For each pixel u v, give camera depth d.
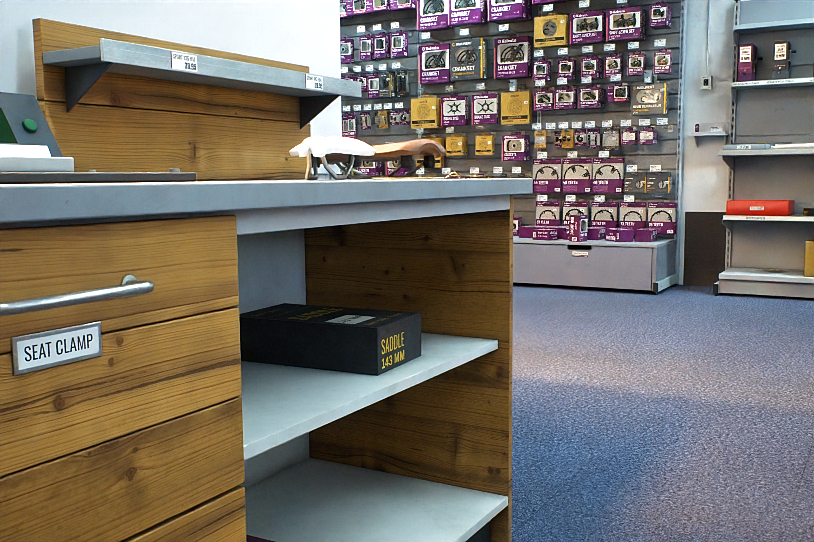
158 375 0.836
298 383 1.332
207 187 0.857
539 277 5.648
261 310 1.559
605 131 5.725
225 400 0.924
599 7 5.795
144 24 1.547
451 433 1.750
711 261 5.665
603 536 1.759
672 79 5.613
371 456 1.859
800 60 5.240
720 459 2.228
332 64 2.082
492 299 1.670
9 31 1.309
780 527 1.796
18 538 0.709
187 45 1.536
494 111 6.075
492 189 1.463
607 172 5.746
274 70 1.542
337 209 1.126
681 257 5.762
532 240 5.677
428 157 1.540
